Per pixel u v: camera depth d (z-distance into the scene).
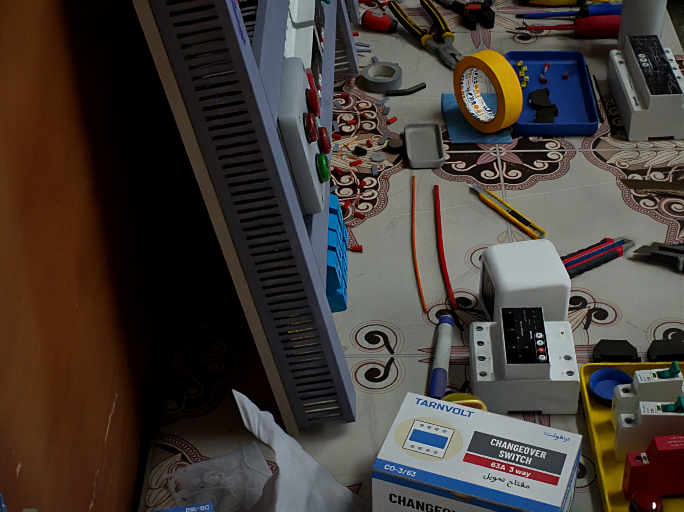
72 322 1.006
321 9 1.414
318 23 1.371
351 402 1.266
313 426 1.300
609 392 1.317
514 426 1.177
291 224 1.115
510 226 1.556
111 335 1.153
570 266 1.474
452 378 1.350
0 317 0.814
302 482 1.183
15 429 0.845
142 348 1.305
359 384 1.347
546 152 1.680
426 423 1.183
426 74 1.846
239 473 1.252
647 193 1.602
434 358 1.356
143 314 1.312
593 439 1.248
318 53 1.334
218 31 0.996
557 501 1.105
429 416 1.189
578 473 1.242
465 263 1.502
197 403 1.331
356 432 1.292
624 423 1.220
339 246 1.370
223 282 1.486
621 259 1.500
